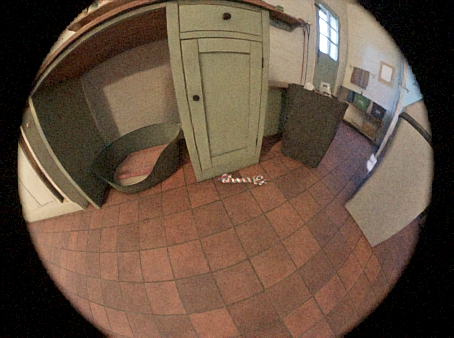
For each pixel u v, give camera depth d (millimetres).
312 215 504
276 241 442
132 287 250
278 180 695
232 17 238
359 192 381
